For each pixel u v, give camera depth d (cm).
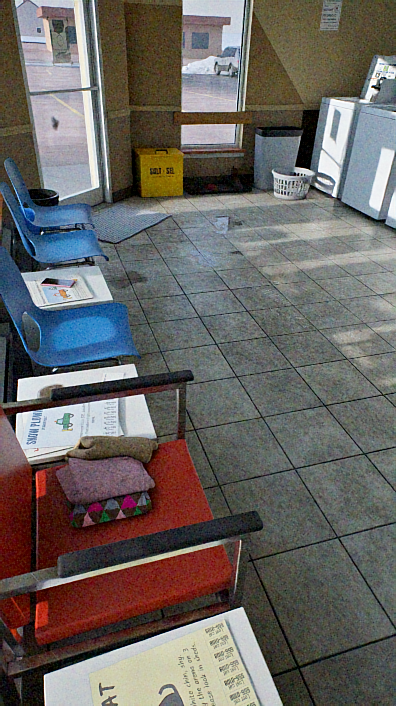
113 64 432.2
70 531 114.7
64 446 138.3
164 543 85.8
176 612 141.5
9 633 91.3
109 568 84.8
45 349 182.5
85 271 242.7
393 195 431.8
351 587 149.9
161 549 85.1
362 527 168.3
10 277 180.7
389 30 527.3
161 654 93.2
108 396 125.2
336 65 529.9
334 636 137.6
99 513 114.4
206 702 87.1
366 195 466.3
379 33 525.8
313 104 543.7
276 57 507.2
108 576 105.2
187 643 95.0
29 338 215.0
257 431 207.6
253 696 88.0
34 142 378.0
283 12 487.1
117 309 206.6
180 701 87.1
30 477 124.3
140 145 513.6
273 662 131.4
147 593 101.8
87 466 123.8
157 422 210.4
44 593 102.5
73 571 81.3
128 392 126.3
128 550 84.4
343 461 194.4
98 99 433.4
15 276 185.9
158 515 117.9
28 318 209.7
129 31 457.1
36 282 228.6
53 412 150.5
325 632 138.4
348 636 137.8
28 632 136.1
